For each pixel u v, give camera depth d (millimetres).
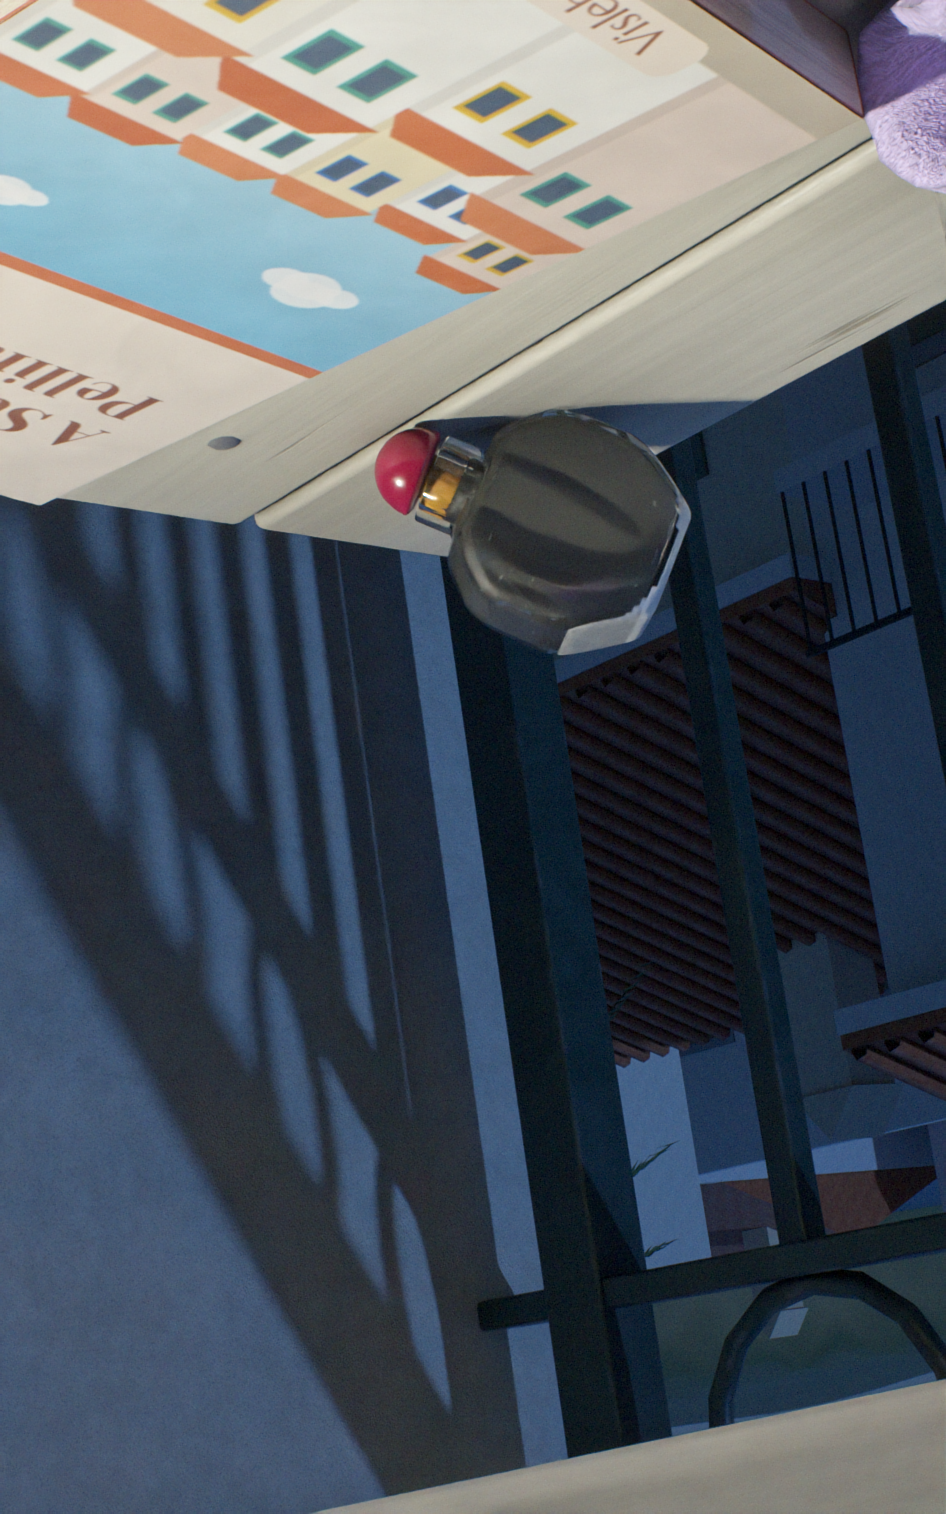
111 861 936
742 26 394
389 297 467
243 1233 928
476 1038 1032
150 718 967
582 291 517
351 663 1045
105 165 404
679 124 418
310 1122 963
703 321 541
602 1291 936
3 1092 878
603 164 428
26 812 917
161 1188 910
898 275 532
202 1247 915
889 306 548
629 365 559
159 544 995
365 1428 940
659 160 430
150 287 449
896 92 432
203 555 1008
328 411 560
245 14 367
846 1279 857
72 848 926
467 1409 975
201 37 371
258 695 1007
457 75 392
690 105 413
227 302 459
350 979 997
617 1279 931
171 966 941
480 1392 981
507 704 995
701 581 933
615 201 442
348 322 475
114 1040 915
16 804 915
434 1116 1006
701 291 526
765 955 898
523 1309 970
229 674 1000
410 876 1033
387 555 1077
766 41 400
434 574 1093
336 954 996
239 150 406
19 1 358
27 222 419
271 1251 934
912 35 418
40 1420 851
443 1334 977
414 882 1034
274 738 1006
